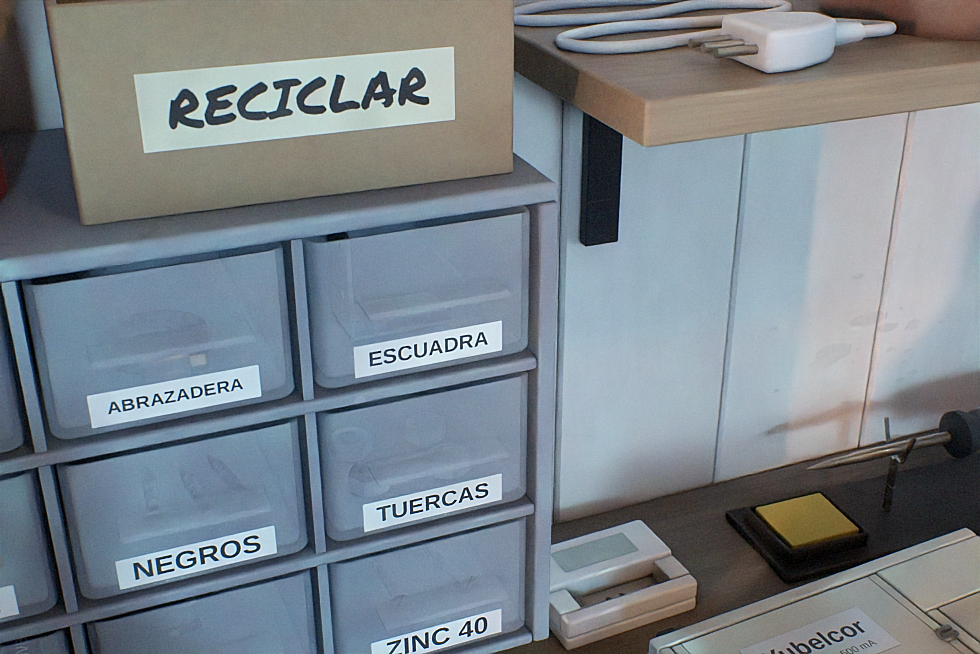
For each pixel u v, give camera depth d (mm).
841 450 805
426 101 441
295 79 421
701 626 572
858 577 606
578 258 661
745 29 476
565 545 673
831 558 688
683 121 446
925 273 767
